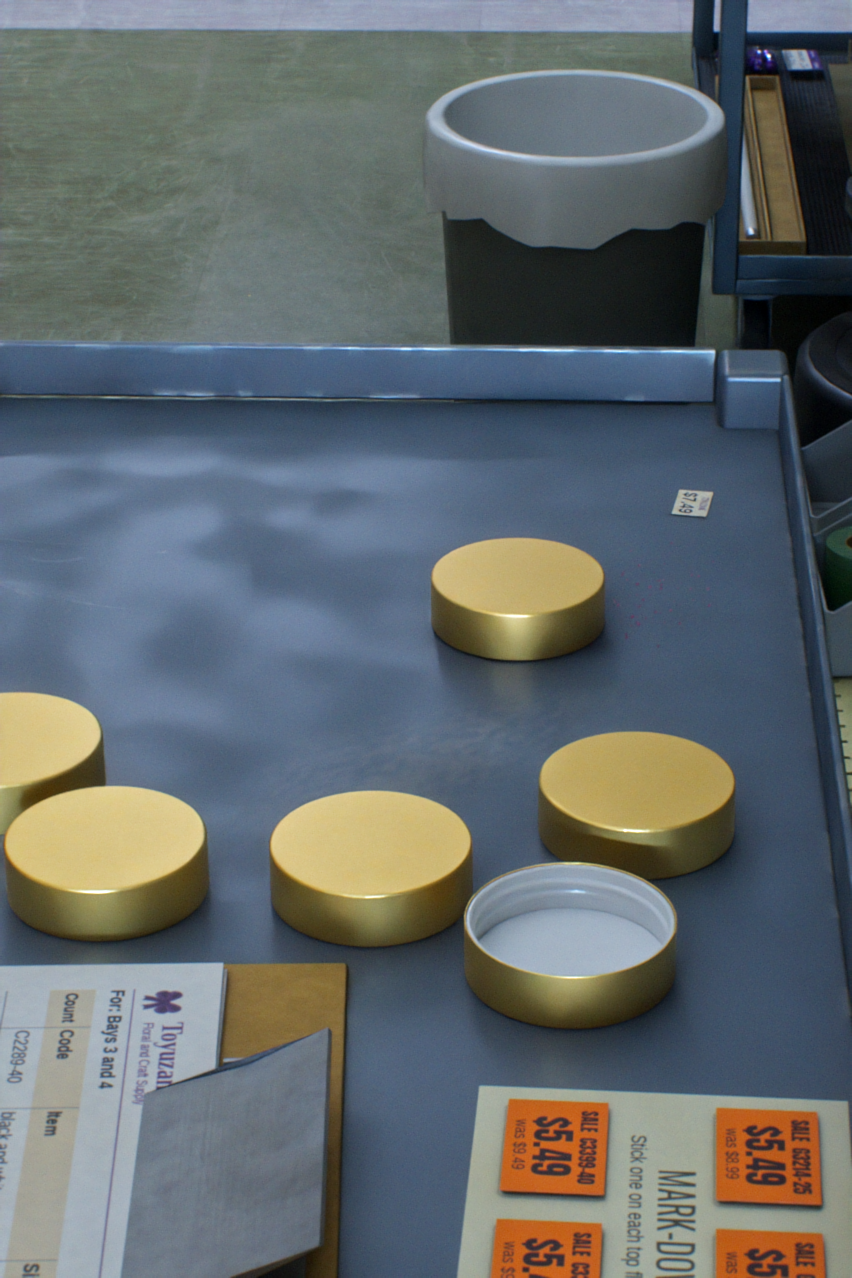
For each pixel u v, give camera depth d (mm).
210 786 1006
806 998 896
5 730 1003
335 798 962
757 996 897
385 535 1169
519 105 3168
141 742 1032
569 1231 800
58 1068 857
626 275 3001
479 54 4651
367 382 1279
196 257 3907
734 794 964
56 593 1129
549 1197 815
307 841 940
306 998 893
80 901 919
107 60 4641
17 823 951
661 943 916
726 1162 824
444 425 1259
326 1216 804
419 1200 815
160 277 3846
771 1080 861
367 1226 806
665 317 3051
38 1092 847
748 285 3419
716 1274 784
